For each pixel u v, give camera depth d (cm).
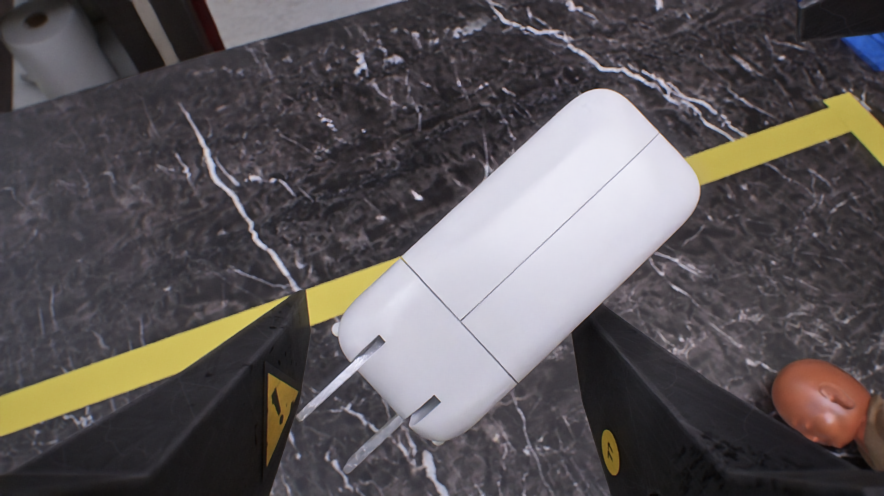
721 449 7.6
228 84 42.5
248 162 38.9
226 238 36.0
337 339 32.6
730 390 30.8
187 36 90.9
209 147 39.6
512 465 29.2
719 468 7.3
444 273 9.9
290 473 29.2
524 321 9.9
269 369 10.1
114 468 7.1
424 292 9.9
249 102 41.6
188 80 42.8
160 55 91.7
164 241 36.0
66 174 38.8
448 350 9.8
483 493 28.5
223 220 36.7
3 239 36.3
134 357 32.3
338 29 45.2
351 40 44.6
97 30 134.0
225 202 37.4
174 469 7.5
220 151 39.5
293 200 37.3
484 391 9.9
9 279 34.9
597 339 10.9
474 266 10.0
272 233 36.1
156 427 7.9
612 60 43.0
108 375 31.8
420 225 36.2
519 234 10.0
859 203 36.4
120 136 40.3
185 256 35.5
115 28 85.8
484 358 9.8
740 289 33.7
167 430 7.8
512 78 42.3
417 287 9.9
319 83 42.4
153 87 42.6
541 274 10.0
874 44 42.8
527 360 10.0
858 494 5.2
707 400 8.7
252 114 41.0
